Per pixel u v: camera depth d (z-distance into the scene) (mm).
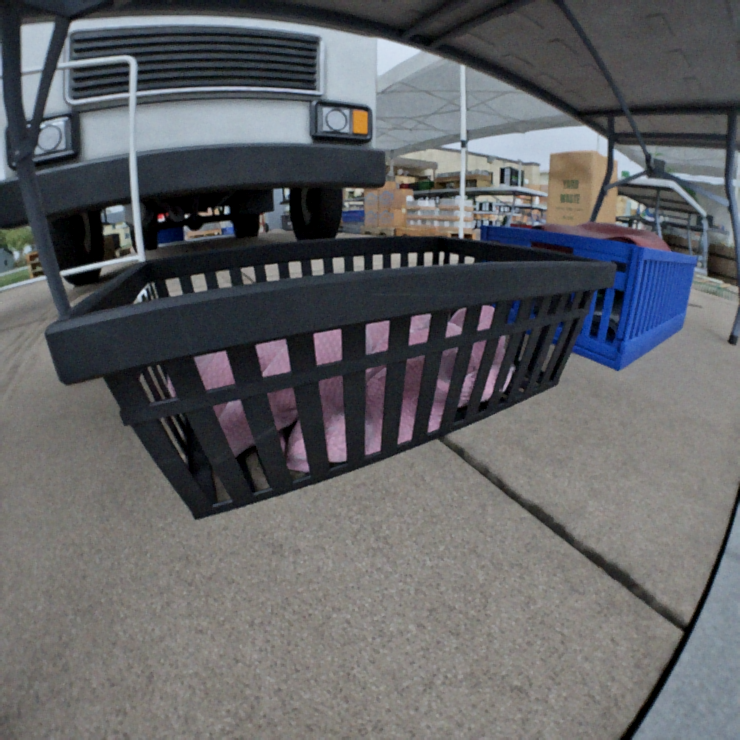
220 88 1216
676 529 217
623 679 120
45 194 969
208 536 243
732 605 136
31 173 293
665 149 4883
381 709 129
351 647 167
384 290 224
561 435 371
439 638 172
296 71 1358
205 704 120
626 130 977
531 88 790
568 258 451
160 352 165
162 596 183
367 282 216
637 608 162
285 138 1523
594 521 247
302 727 117
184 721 108
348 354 255
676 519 227
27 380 487
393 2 450
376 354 269
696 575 170
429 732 115
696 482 263
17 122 240
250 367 218
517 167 14675
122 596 174
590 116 892
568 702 118
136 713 104
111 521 237
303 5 448
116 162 1101
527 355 393
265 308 188
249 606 189
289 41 1276
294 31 1237
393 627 181
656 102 656
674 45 376
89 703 99
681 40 352
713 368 534
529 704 122
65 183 1006
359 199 7244
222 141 1377
